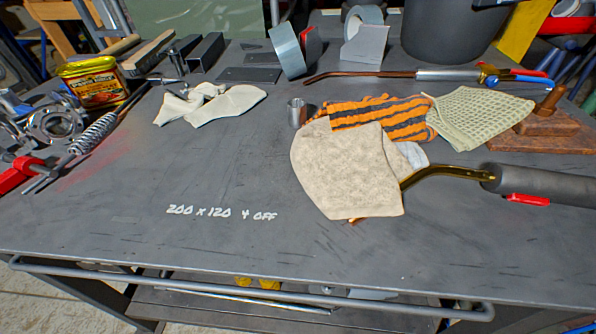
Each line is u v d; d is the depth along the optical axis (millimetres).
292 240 280
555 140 368
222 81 584
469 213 296
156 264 266
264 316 772
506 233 275
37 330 981
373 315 761
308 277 250
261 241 281
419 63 619
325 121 368
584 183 269
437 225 286
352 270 253
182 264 265
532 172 277
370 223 292
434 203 309
